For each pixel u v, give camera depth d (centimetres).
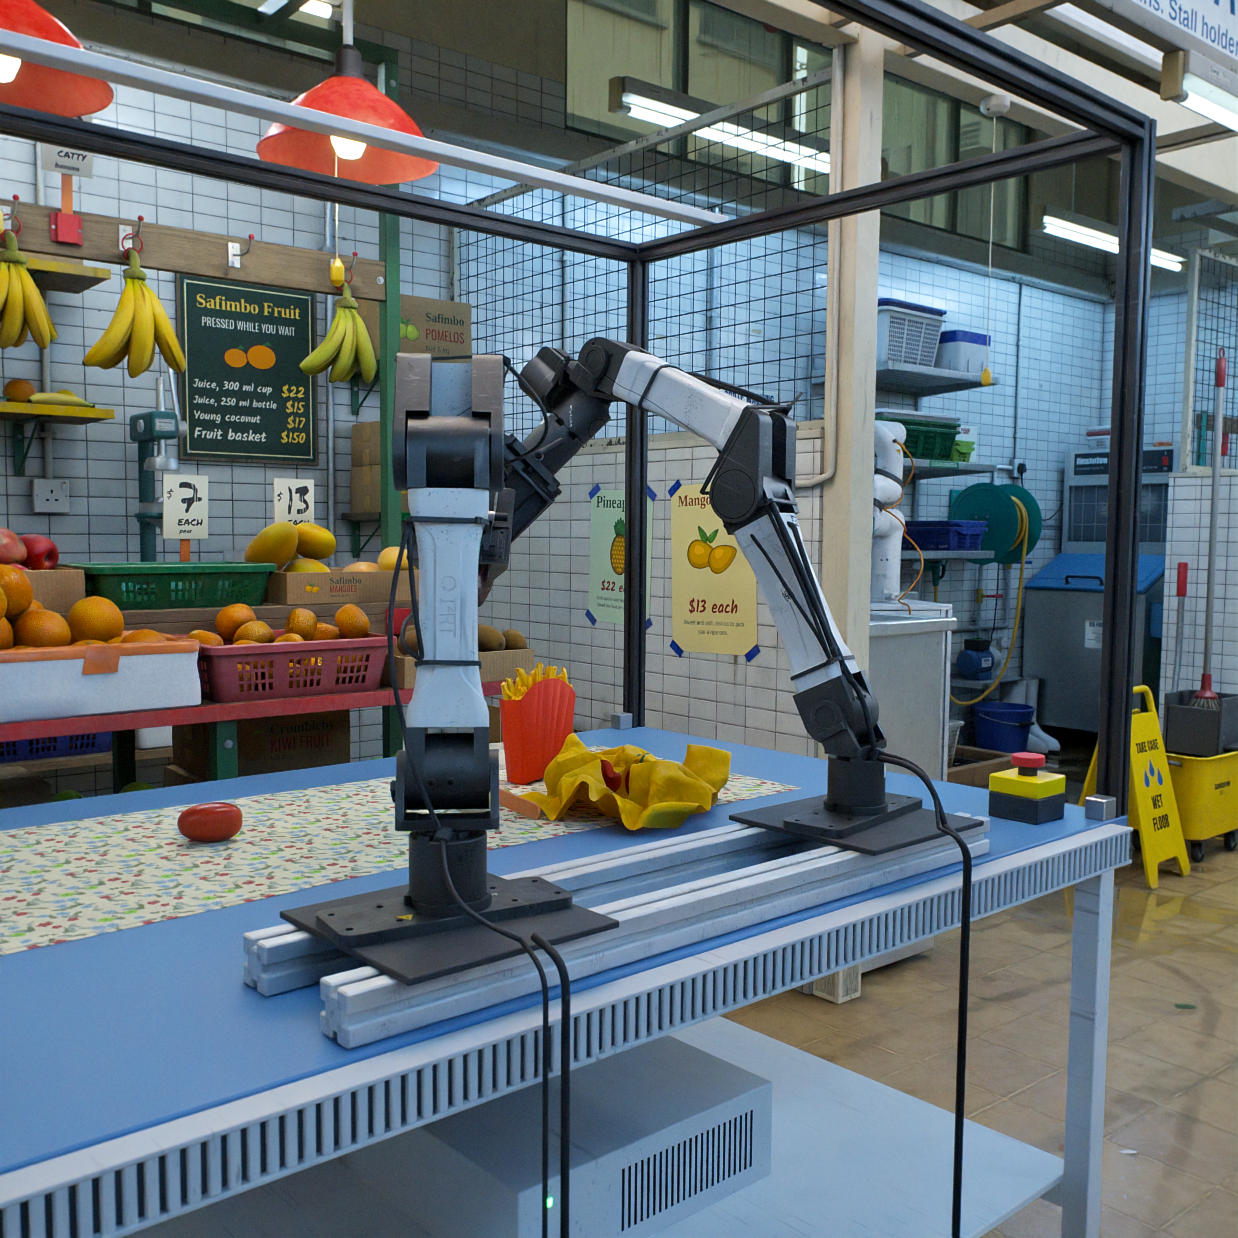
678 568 309.8
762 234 195.7
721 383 143.3
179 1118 74.3
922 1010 273.6
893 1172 159.9
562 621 349.1
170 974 97.4
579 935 94.5
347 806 156.7
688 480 305.7
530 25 407.0
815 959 110.1
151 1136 72.0
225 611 203.6
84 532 327.6
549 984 94.8
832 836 123.8
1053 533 631.7
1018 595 558.6
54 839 138.9
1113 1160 208.5
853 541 269.0
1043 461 621.2
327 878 124.2
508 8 401.1
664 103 371.0
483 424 99.9
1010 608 611.1
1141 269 148.7
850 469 267.0
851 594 269.8
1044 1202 195.2
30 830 142.9
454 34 389.0
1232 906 352.6
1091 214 634.5
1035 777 152.3
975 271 570.4
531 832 143.9
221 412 347.8
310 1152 77.1
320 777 175.3
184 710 180.5
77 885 121.1
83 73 136.7
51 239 210.1
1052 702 600.8
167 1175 71.0
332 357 236.9
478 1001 90.4
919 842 124.5
